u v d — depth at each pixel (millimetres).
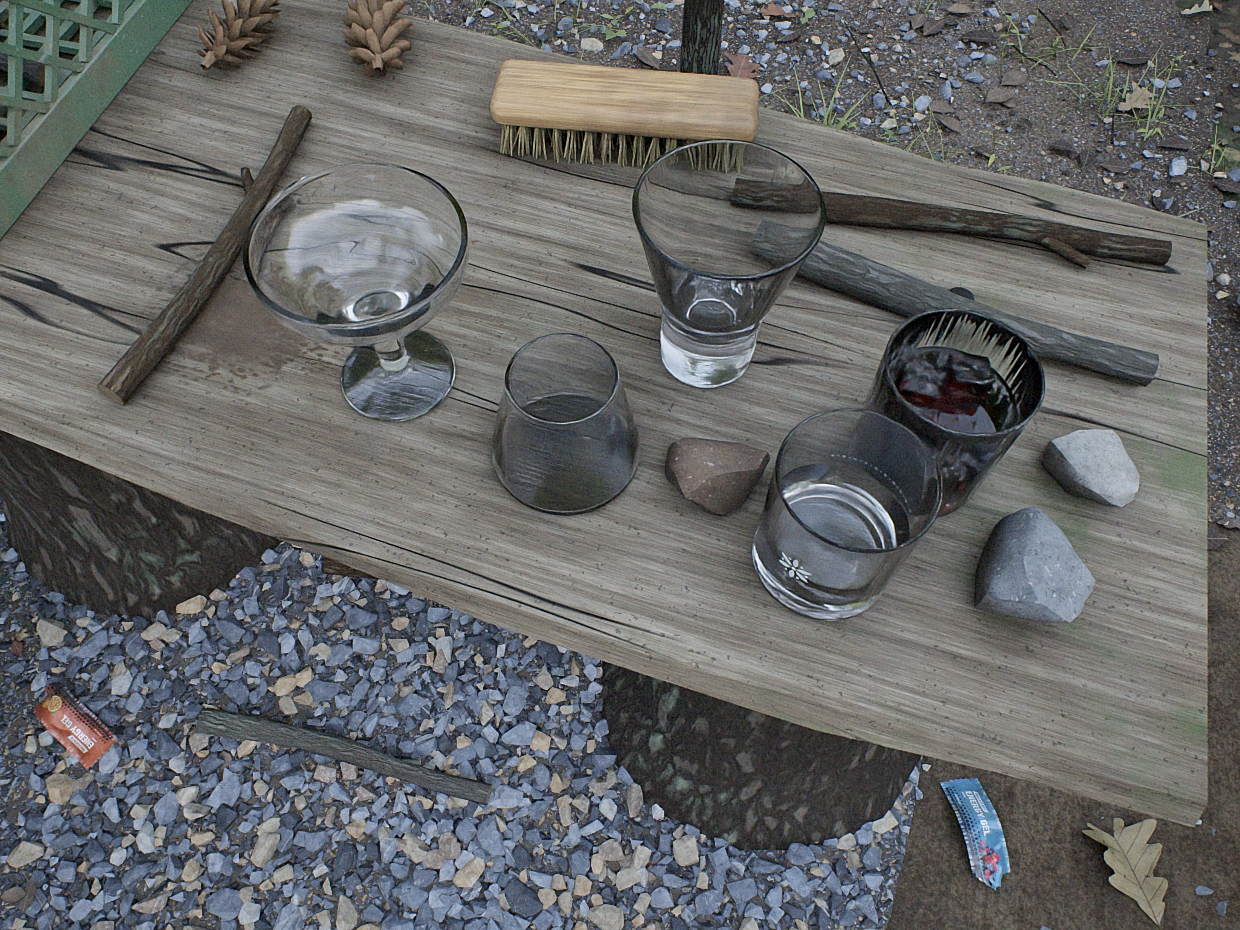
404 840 1068
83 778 1100
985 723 480
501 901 1039
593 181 680
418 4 1887
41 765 1108
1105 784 468
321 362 594
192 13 778
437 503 543
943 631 505
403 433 567
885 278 605
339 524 535
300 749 1123
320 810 1090
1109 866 1056
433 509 541
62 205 663
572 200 670
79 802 1087
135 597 1187
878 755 984
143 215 659
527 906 1031
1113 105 1722
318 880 1048
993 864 1043
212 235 650
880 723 482
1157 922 1025
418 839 1071
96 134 702
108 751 1115
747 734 886
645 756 1072
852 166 691
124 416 572
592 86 658
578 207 667
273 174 661
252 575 1236
